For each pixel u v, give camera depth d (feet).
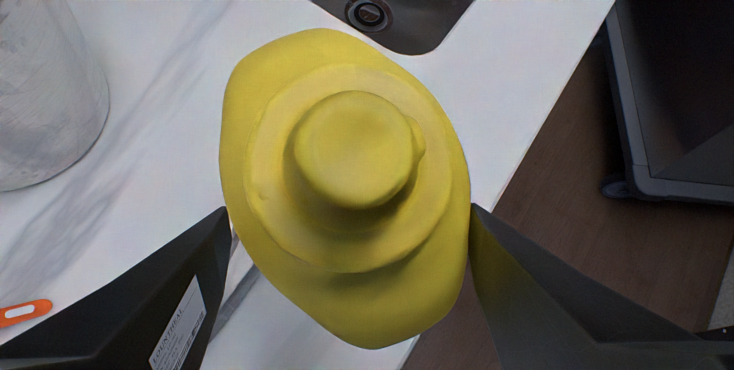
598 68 5.769
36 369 0.195
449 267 0.395
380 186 0.241
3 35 0.923
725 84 3.708
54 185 1.299
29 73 1.023
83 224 1.269
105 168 1.336
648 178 4.437
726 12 3.763
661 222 5.055
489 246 0.360
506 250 0.332
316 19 1.638
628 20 4.995
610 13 5.194
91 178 1.320
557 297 0.279
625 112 4.692
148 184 1.335
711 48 3.877
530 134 1.573
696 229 5.079
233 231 1.248
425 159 0.311
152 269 0.307
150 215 1.302
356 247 0.304
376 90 0.312
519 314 0.322
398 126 0.244
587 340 0.249
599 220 4.965
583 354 0.254
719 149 3.947
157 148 1.380
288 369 1.200
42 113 1.115
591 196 5.064
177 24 1.554
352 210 0.246
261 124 0.305
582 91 5.599
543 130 5.310
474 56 1.668
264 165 0.304
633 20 4.912
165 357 0.298
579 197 5.039
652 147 4.453
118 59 1.475
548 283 0.293
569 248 4.795
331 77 0.311
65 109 1.175
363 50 0.401
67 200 1.288
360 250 0.304
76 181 1.311
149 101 1.434
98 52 1.475
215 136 1.419
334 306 0.379
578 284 0.292
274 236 0.302
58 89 1.124
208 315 0.361
